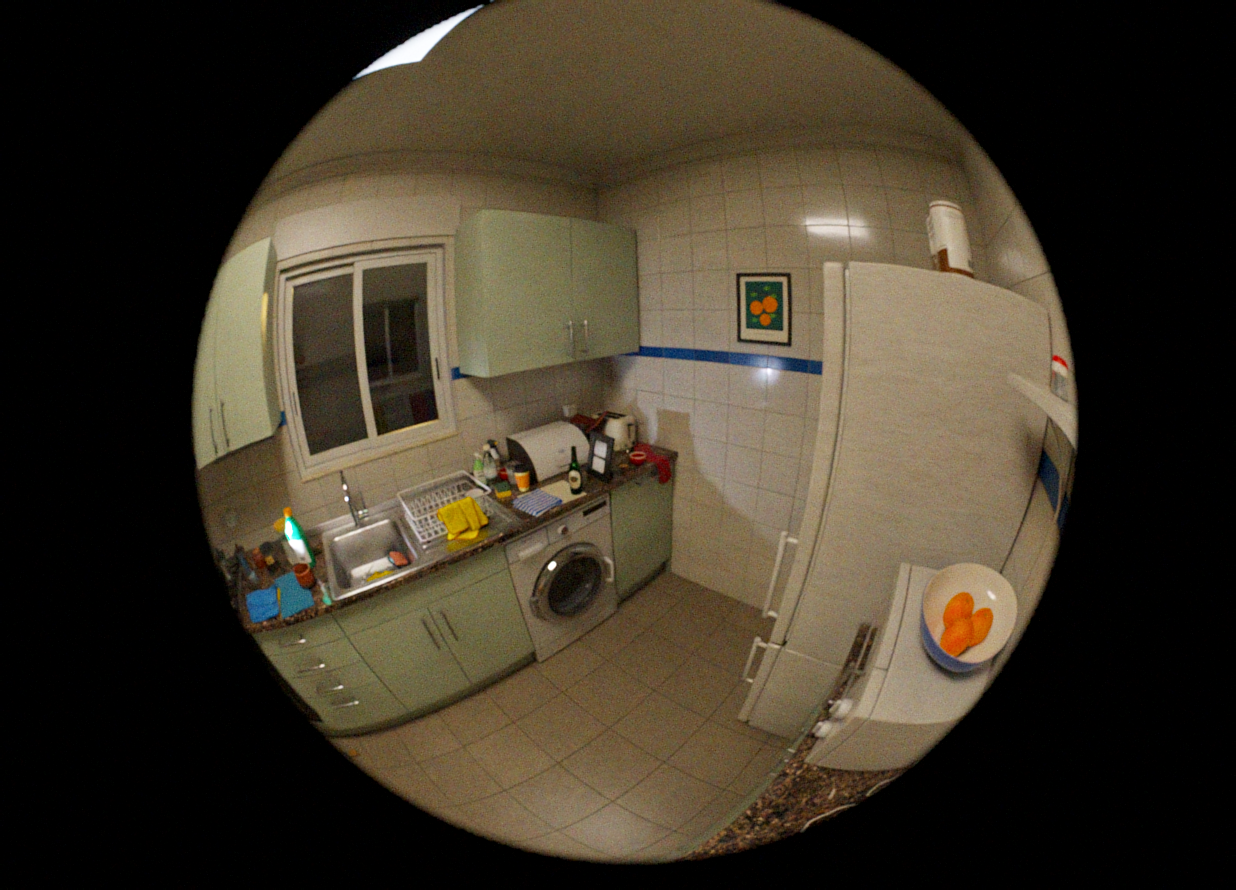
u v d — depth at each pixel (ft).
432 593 3.572
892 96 1.604
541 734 3.675
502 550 4.335
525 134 3.985
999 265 1.921
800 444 5.189
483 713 3.883
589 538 5.595
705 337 5.884
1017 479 1.316
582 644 5.692
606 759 3.299
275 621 1.647
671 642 5.712
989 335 1.383
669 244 5.847
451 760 2.707
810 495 2.648
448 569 3.741
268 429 2.325
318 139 1.522
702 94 3.040
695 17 1.335
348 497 3.414
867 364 2.131
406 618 3.275
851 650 2.153
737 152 4.466
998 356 1.358
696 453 6.570
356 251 3.534
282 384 3.109
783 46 1.559
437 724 3.371
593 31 1.646
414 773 2.041
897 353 1.955
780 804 0.894
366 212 3.400
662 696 4.519
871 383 2.141
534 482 5.692
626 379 7.292
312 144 1.513
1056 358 0.550
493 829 1.342
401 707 3.002
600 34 1.718
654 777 2.950
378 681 2.804
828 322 2.256
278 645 1.508
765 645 3.387
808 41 1.264
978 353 1.489
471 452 5.733
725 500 6.367
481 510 4.453
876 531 2.284
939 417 1.812
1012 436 1.346
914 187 2.841
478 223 4.109
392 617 3.122
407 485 4.886
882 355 2.037
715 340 5.773
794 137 3.699
